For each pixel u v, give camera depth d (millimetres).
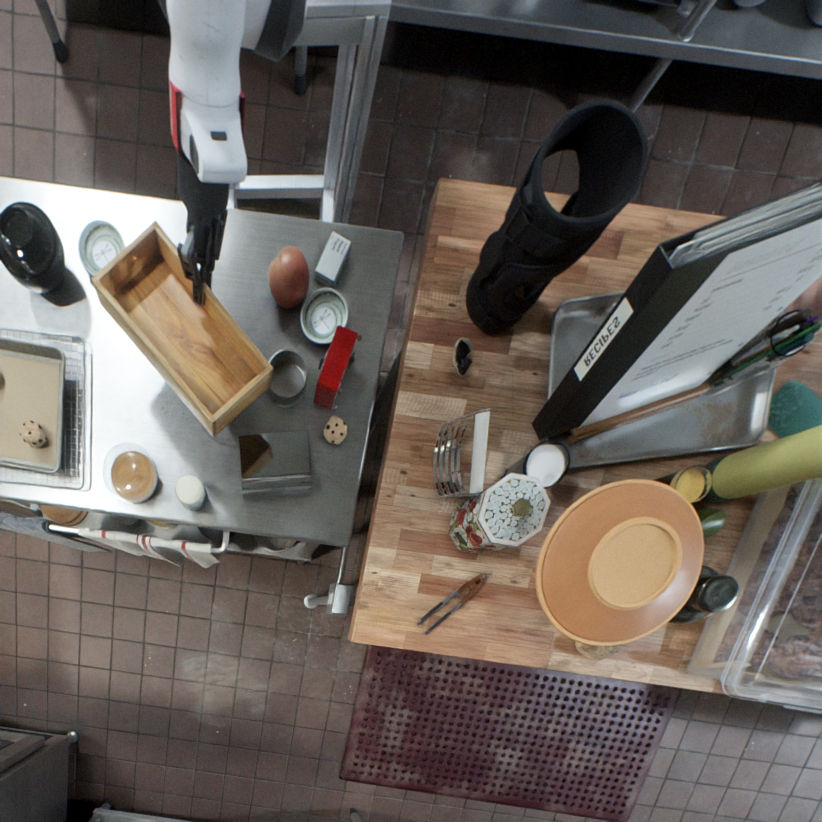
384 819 2026
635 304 545
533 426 785
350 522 875
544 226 558
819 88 1346
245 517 880
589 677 1816
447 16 1162
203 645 1853
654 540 670
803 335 646
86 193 757
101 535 985
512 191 727
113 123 1431
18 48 1393
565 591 706
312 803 2019
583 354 639
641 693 1830
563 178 1423
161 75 1397
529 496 713
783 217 488
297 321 793
